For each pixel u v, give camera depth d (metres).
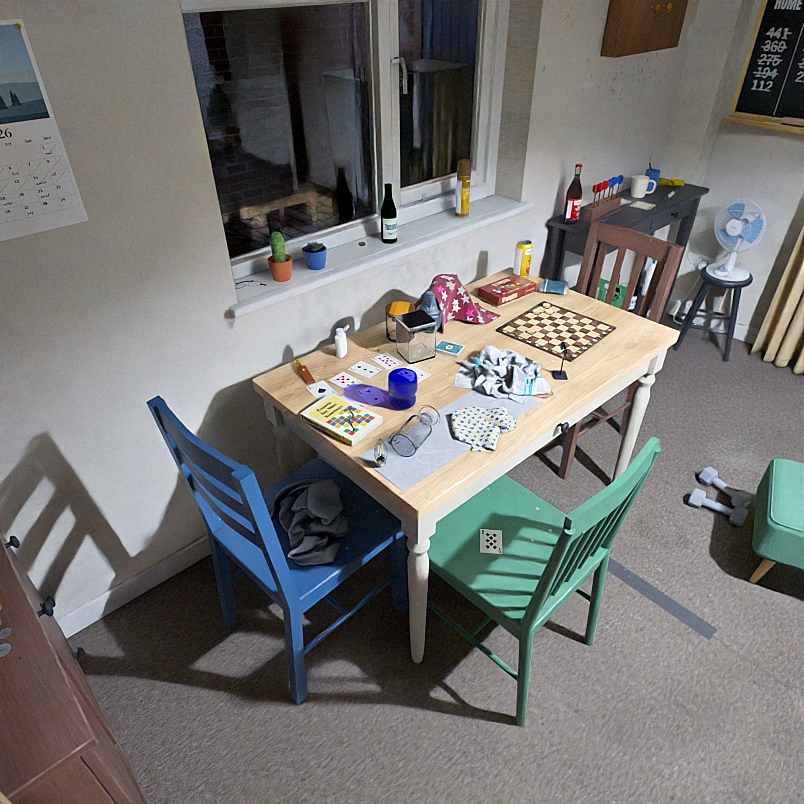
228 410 2.050
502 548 1.709
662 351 2.094
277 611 2.077
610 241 2.493
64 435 1.696
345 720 1.777
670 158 3.253
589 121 2.696
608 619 2.037
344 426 1.637
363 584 2.162
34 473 1.687
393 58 2.067
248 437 2.166
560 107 2.517
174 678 1.887
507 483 1.920
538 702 1.813
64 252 1.485
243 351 1.983
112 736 1.586
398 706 1.808
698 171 3.214
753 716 1.773
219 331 1.886
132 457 1.878
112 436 1.799
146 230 1.596
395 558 1.879
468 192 2.407
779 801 1.595
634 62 2.726
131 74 1.411
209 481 1.423
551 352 1.959
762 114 2.963
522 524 1.781
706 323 3.615
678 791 1.616
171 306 1.740
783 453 2.704
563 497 2.499
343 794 1.619
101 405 1.731
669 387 3.126
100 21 1.326
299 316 2.076
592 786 1.628
